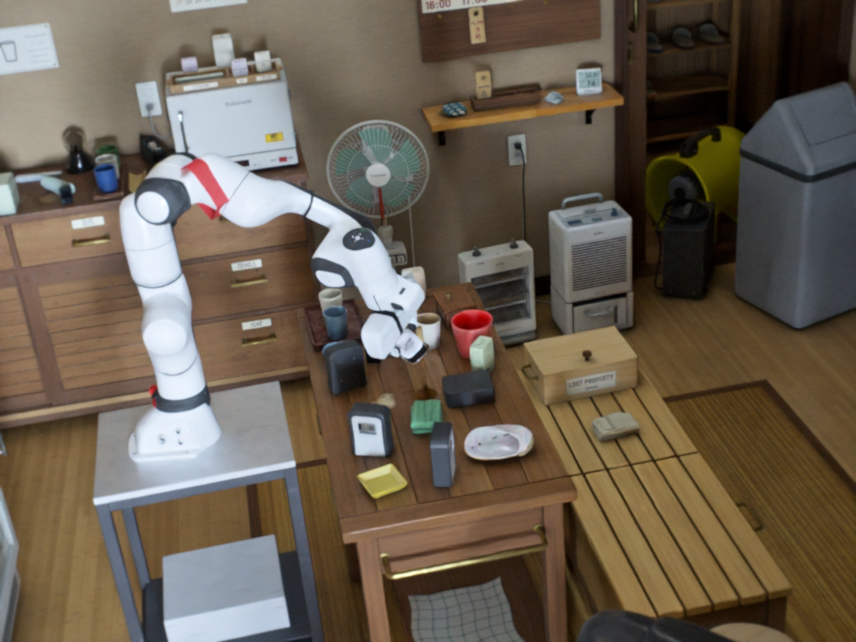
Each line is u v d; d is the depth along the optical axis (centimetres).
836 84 434.8
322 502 380.5
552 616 274.5
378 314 264.5
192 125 393.6
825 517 354.2
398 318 264.7
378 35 431.1
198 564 319.1
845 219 437.3
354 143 447.7
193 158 263.8
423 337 311.8
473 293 339.2
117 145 430.7
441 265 477.8
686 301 477.7
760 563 275.0
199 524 375.5
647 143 615.5
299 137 442.5
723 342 447.4
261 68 400.4
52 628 338.8
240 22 419.5
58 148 427.1
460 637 294.3
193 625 303.0
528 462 265.6
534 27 439.3
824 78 483.2
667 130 627.5
